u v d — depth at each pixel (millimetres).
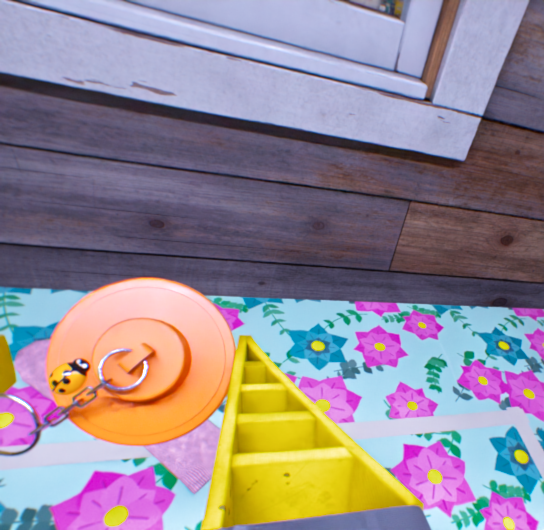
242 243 693
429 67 556
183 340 111
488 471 523
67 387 103
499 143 670
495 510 483
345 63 522
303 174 628
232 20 482
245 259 716
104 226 615
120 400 108
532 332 789
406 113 576
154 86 484
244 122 557
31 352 470
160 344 106
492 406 612
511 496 503
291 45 520
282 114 539
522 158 700
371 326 678
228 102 514
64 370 103
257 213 662
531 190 751
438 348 680
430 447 528
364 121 571
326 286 812
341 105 548
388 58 549
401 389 591
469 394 618
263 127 567
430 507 465
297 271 769
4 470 381
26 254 623
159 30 448
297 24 499
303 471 74
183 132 547
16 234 593
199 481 412
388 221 733
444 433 551
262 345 584
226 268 727
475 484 503
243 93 511
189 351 113
